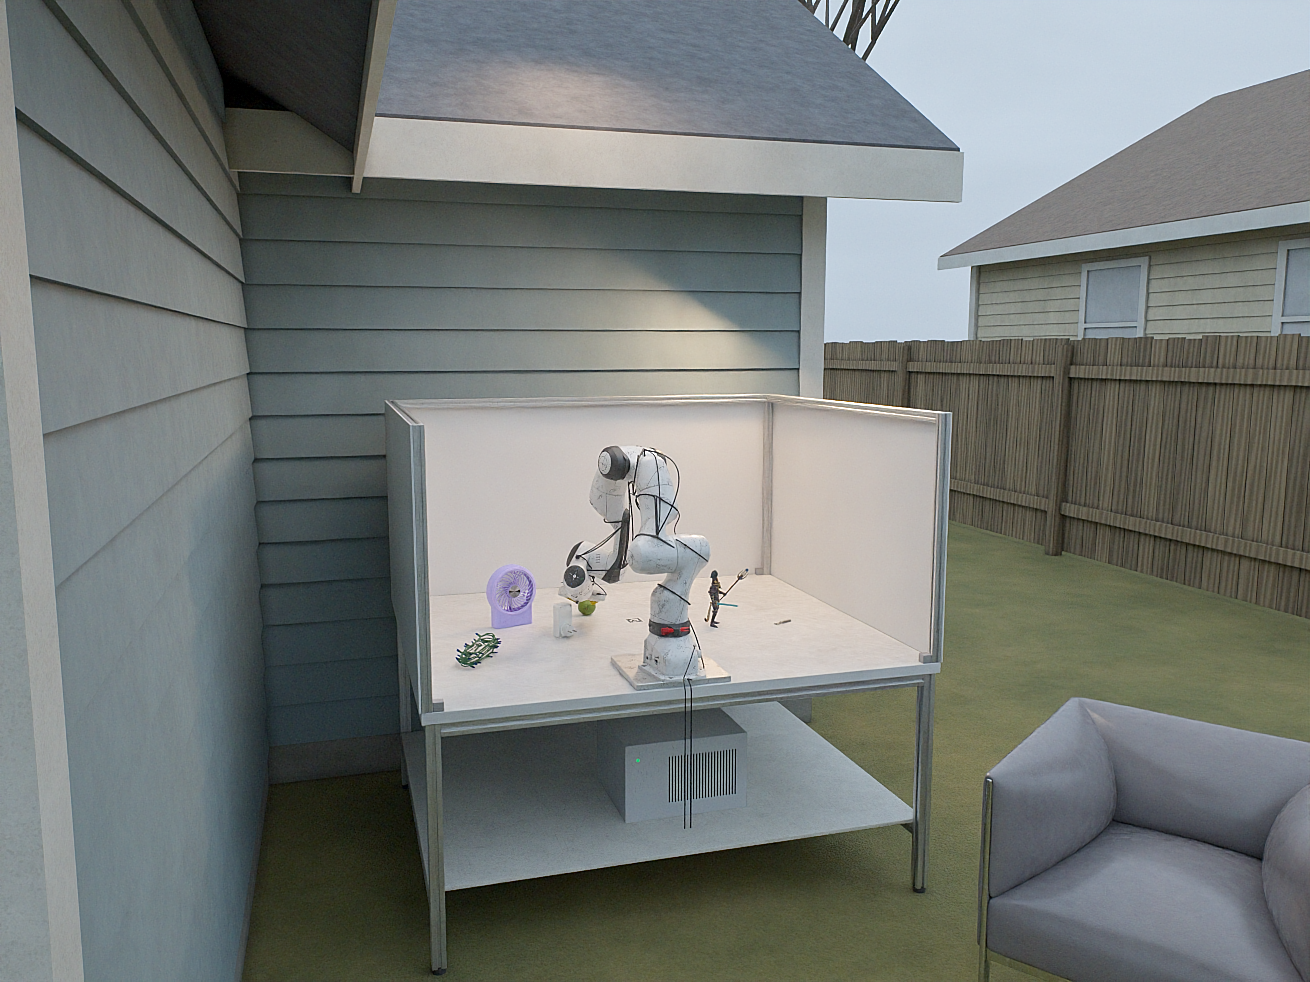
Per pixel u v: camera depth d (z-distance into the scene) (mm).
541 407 3987
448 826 3172
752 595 3961
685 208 4197
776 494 4232
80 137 1291
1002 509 9143
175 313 2105
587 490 4082
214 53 3220
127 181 1585
